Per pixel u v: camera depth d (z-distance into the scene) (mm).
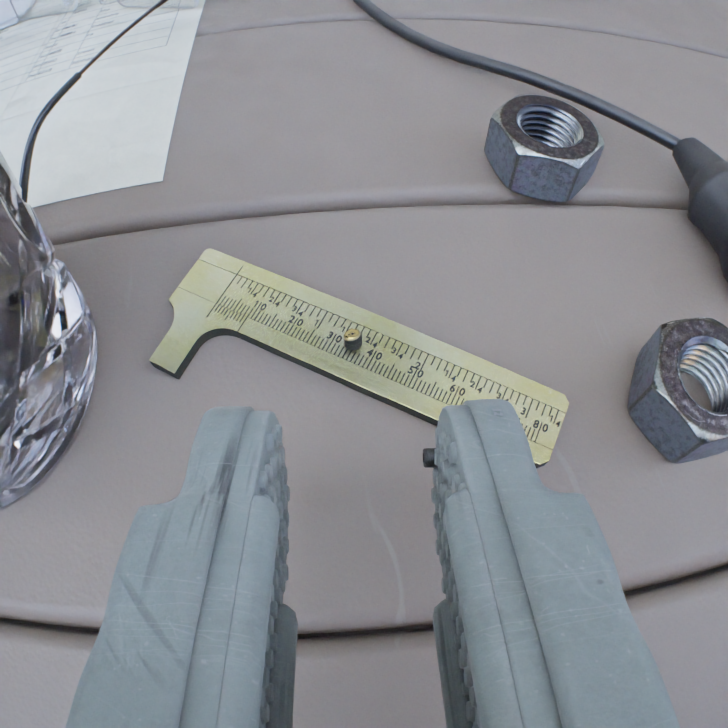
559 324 138
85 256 147
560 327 138
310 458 123
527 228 152
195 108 175
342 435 126
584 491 120
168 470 121
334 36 195
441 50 183
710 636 104
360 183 158
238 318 134
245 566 57
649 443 125
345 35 195
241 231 150
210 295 137
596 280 145
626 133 173
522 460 72
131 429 125
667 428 116
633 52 200
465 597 55
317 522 117
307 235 150
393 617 109
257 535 62
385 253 147
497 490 67
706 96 190
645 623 106
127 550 57
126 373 132
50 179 162
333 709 100
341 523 117
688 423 109
